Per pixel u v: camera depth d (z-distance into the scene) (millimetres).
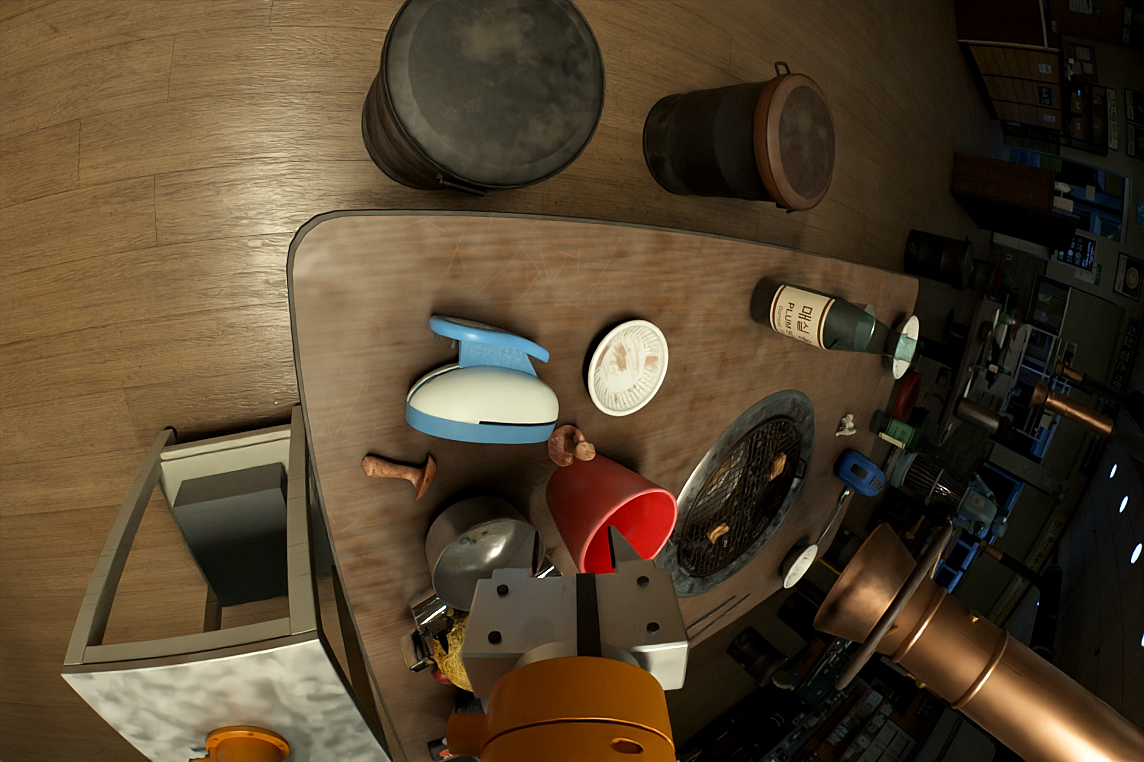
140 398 735
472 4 444
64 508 667
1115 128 1862
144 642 330
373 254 277
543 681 137
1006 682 252
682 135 1003
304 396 287
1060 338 3450
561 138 579
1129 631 867
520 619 189
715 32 1101
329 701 441
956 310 3673
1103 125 2137
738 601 841
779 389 591
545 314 360
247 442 788
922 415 2424
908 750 3804
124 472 751
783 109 766
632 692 134
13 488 563
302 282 260
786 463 696
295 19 629
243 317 816
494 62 489
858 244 1935
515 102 525
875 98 1644
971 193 2415
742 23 1130
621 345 401
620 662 146
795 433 673
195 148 637
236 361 838
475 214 302
